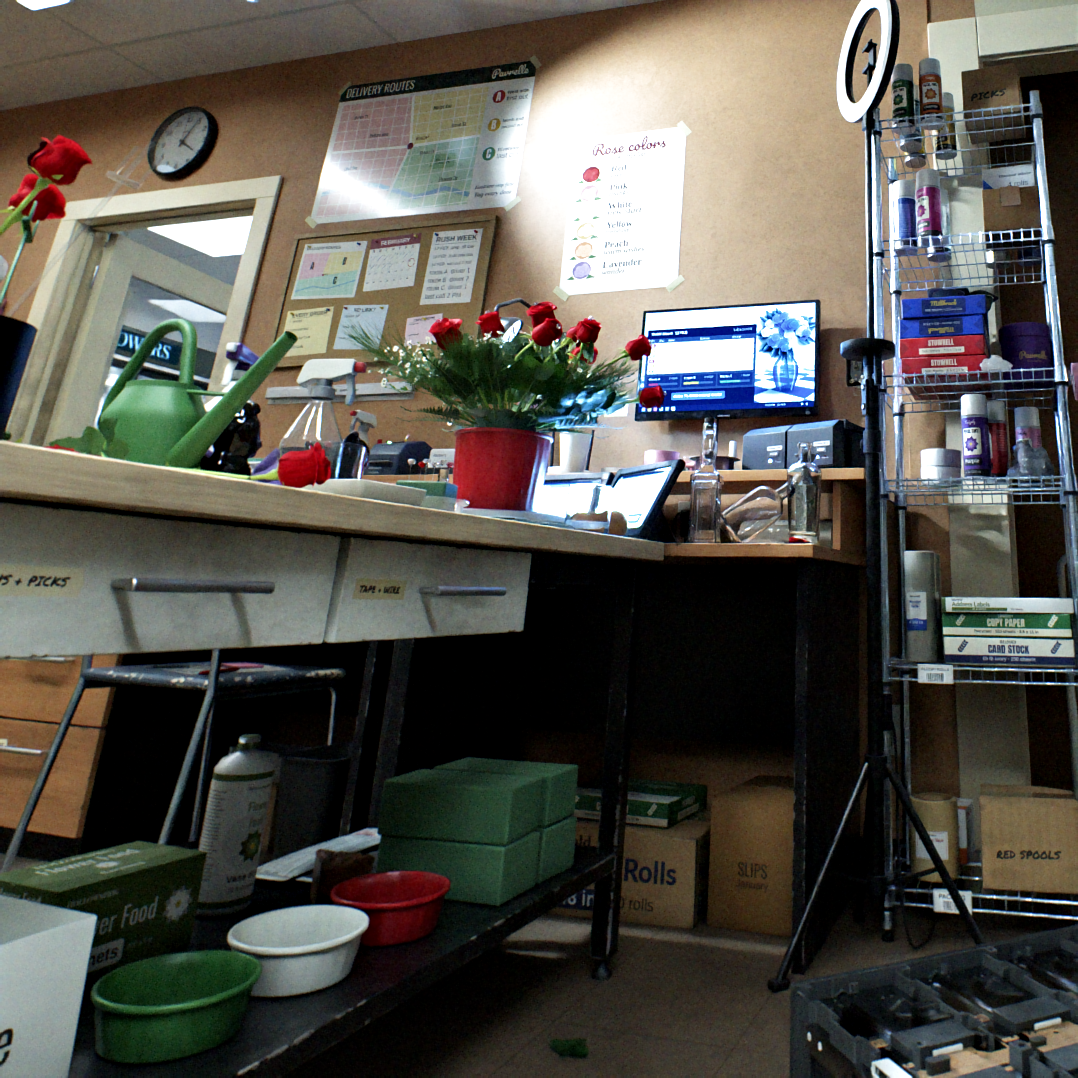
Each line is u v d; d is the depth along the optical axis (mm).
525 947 1661
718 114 2989
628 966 1589
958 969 1268
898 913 1886
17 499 711
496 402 1785
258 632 909
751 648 2285
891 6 2218
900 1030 1084
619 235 2911
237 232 5370
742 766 2248
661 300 2788
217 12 3308
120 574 772
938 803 1830
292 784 1903
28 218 825
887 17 2208
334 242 3188
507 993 1465
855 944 1713
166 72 3703
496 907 1308
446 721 2098
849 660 2137
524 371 1711
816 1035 1087
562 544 1452
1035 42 2773
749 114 2958
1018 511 2890
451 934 1198
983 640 1895
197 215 3491
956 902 1608
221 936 1152
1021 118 2382
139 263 3801
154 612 800
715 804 1872
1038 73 2877
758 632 2295
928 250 2400
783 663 2253
